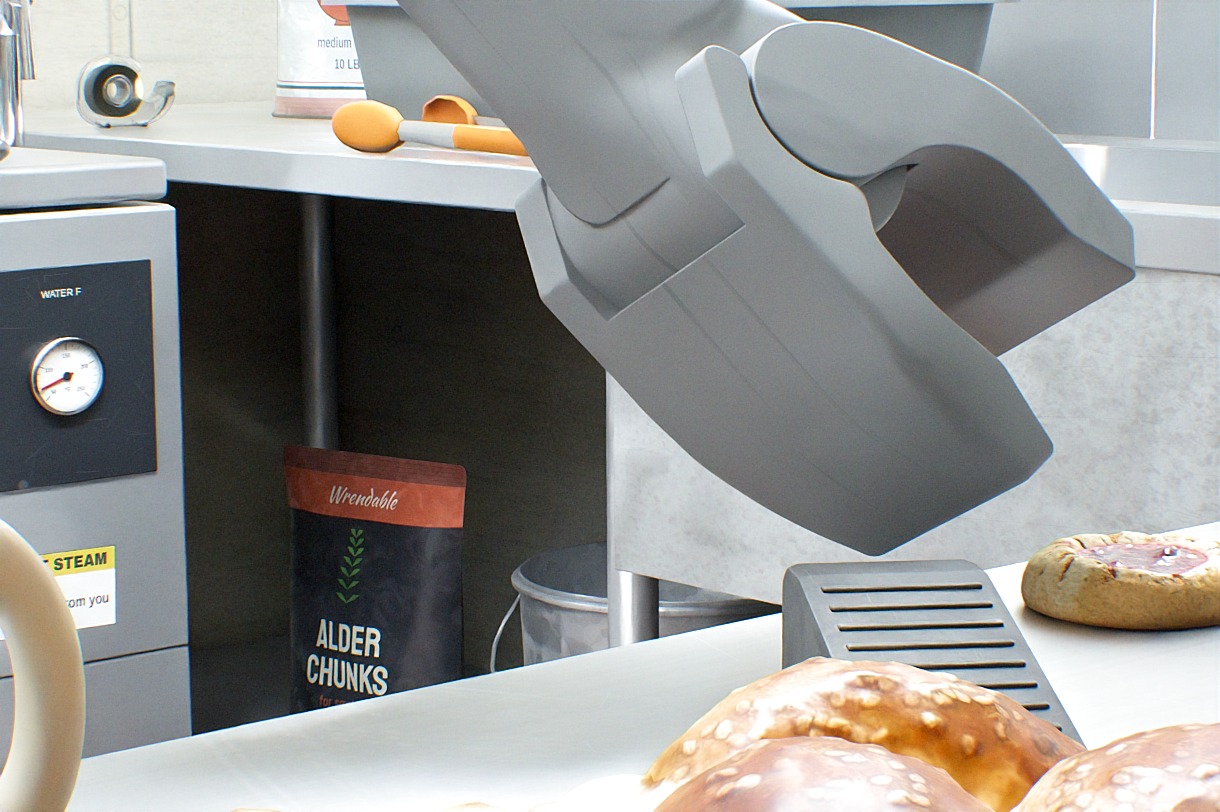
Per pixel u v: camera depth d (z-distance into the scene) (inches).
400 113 103.63
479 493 134.14
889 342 25.62
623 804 15.08
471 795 22.05
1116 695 24.94
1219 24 100.60
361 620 115.20
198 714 124.25
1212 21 100.80
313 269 135.82
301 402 139.83
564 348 128.65
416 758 23.09
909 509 27.15
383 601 114.73
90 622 100.58
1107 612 27.36
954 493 26.75
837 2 93.30
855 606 23.87
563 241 27.56
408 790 22.19
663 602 99.11
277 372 138.71
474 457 134.11
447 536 113.78
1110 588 27.36
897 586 24.25
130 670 101.91
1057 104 106.17
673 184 26.26
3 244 96.70
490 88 26.96
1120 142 101.03
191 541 136.57
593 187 26.83
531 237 27.92
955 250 28.41
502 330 131.64
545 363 129.71
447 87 101.46
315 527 116.90
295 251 138.60
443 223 133.88
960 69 27.46
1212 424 72.91
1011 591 29.08
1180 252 72.85
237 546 138.33
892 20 96.53
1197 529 32.20
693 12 26.40
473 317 133.04
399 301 136.92
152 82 132.32
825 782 12.47
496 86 26.86
